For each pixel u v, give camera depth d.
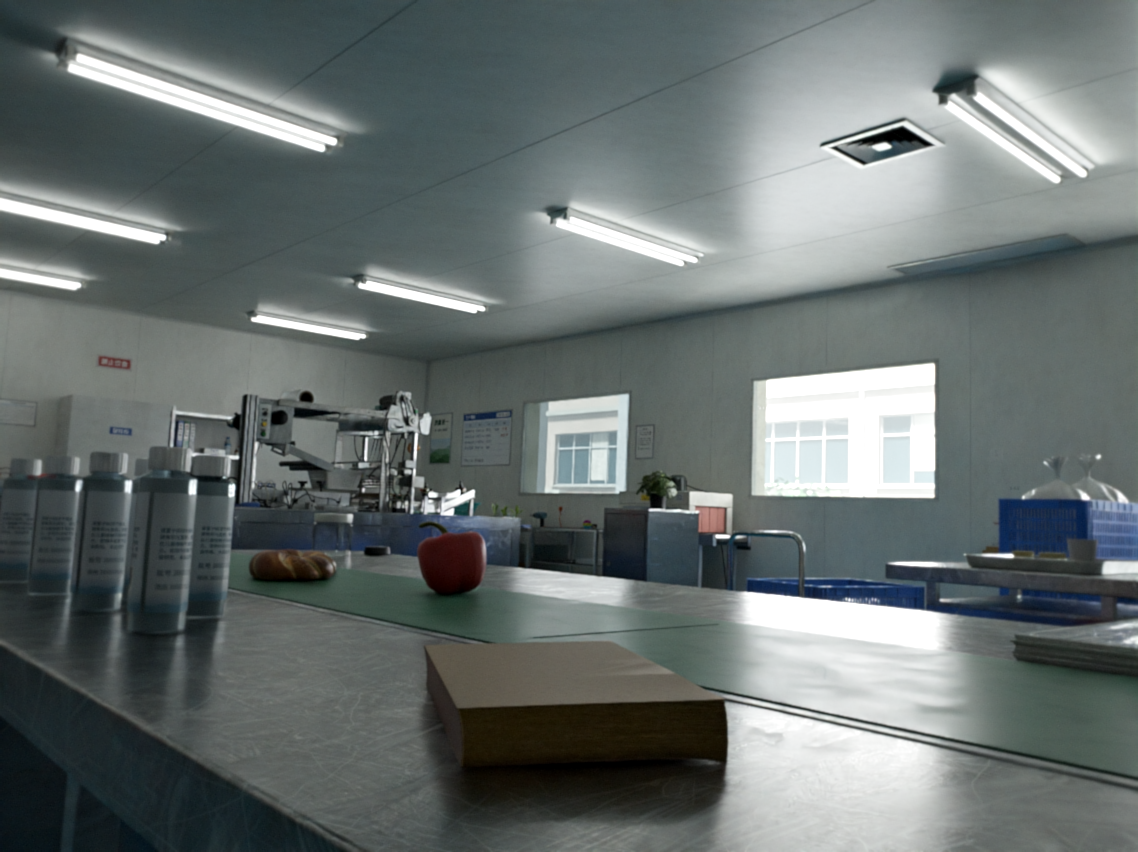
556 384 9.793
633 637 0.740
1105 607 2.383
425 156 4.939
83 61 3.878
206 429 9.754
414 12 3.517
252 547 4.607
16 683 0.561
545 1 3.405
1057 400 6.054
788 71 3.855
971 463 6.433
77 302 8.967
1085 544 2.511
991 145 4.507
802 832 0.291
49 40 3.849
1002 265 6.407
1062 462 4.550
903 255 6.364
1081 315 5.996
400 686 0.505
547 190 5.379
